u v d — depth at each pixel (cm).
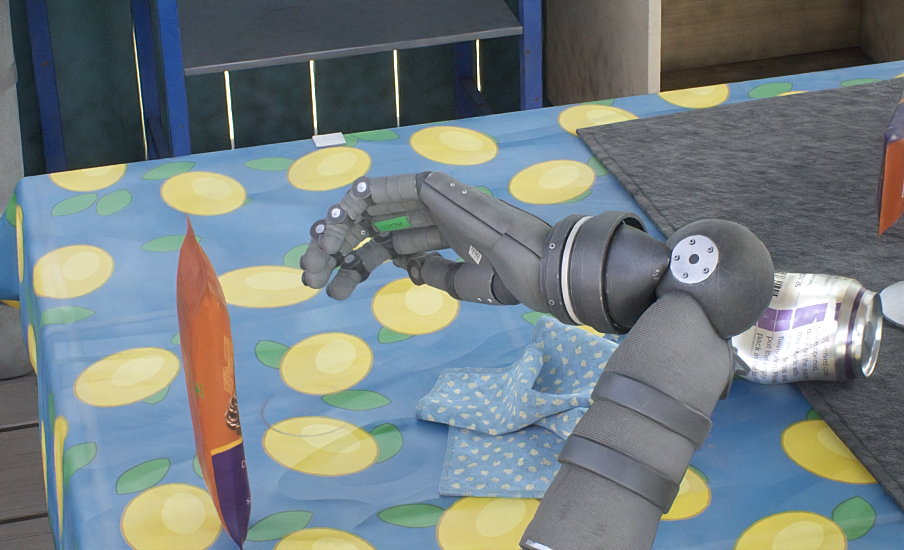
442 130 183.5
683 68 354.8
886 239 163.8
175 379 150.9
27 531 264.8
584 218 121.7
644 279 117.5
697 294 116.1
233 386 127.1
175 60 290.0
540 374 146.3
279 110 348.6
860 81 189.2
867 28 355.7
